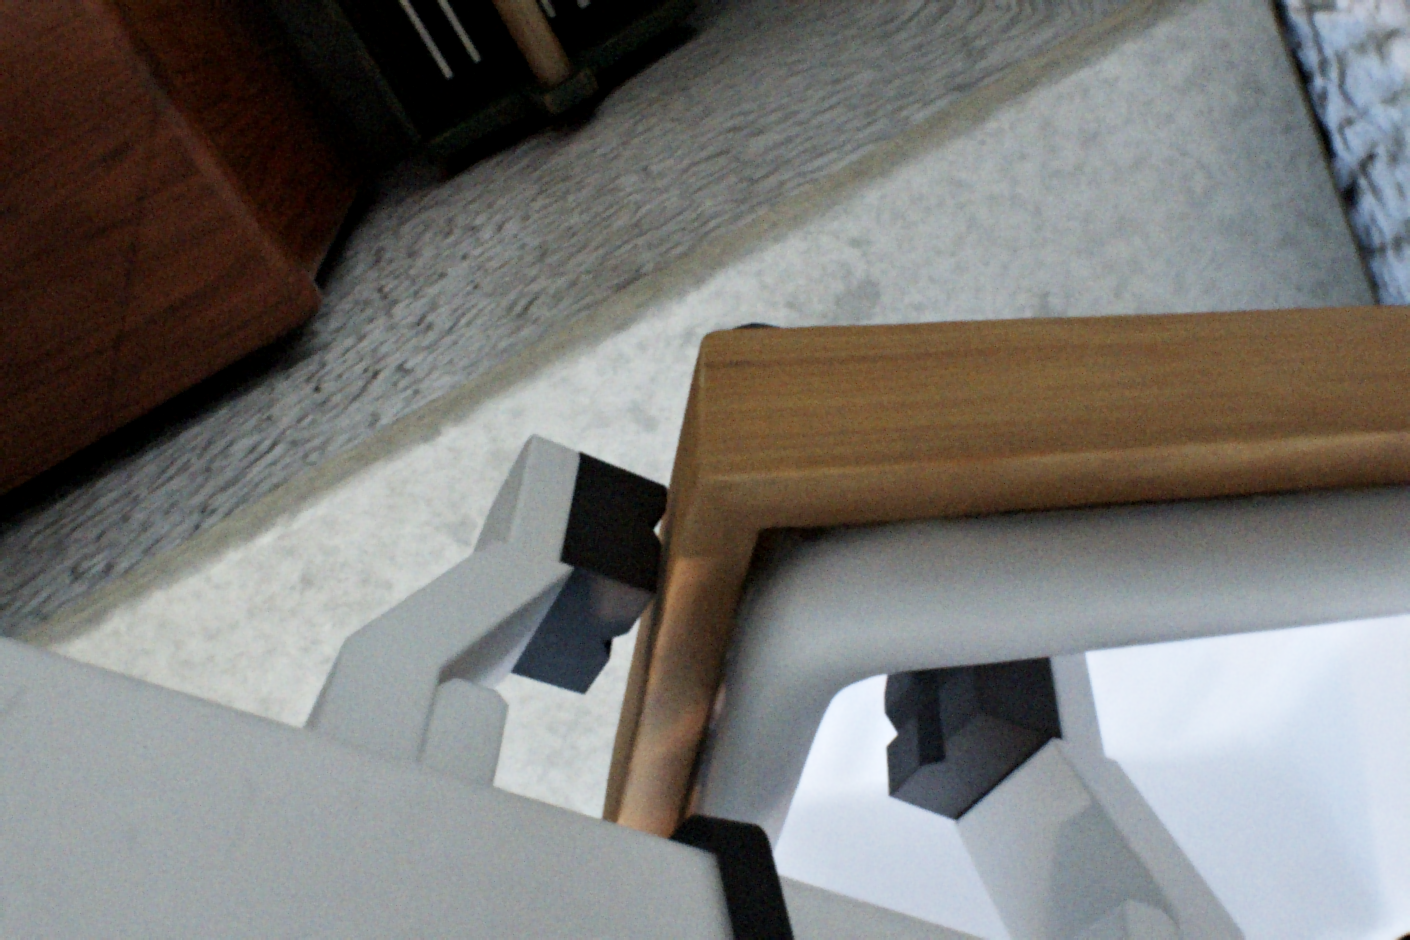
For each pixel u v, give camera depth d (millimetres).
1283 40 344
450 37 1122
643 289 350
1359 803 191
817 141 513
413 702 105
